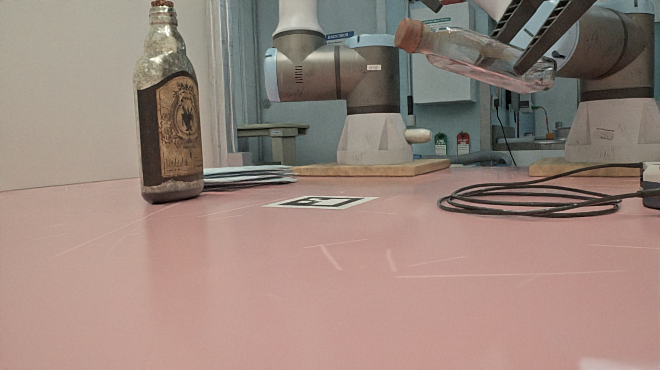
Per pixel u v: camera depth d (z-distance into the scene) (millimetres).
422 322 142
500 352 120
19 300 175
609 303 150
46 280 201
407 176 688
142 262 228
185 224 336
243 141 3179
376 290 174
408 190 503
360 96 770
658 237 239
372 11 2890
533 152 2522
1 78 683
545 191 450
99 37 825
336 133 3063
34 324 150
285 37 769
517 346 123
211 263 222
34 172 728
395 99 778
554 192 440
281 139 2550
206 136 1061
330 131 3079
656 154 586
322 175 750
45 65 741
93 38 814
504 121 3212
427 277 188
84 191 635
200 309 160
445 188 509
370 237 269
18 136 706
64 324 149
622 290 162
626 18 581
